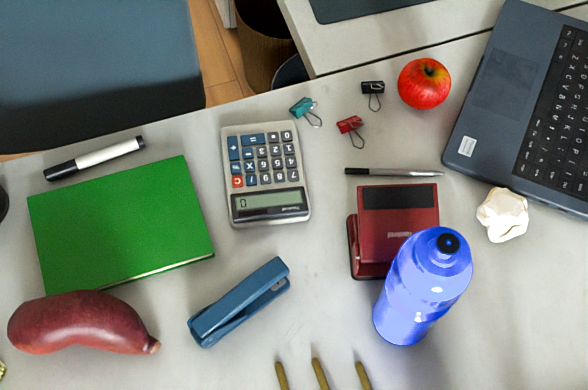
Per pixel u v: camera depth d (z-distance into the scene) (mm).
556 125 952
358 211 829
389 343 828
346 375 810
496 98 970
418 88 927
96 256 848
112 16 884
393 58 1016
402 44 1028
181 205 881
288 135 933
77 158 910
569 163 926
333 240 885
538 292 862
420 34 1037
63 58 940
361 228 826
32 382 797
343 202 910
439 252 623
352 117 958
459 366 818
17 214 890
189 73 1017
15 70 946
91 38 914
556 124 954
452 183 926
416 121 969
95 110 1060
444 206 911
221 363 812
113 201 881
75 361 809
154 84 1026
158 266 844
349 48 1023
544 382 813
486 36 1039
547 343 833
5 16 854
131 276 838
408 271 648
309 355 819
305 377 807
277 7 1829
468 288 861
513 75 989
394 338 799
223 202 905
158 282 854
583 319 848
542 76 989
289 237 885
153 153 935
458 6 1063
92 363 808
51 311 753
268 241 882
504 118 956
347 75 1001
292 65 1588
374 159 940
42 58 933
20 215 889
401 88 947
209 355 816
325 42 1026
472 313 847
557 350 830
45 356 811
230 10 1873
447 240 618
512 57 1003
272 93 983
